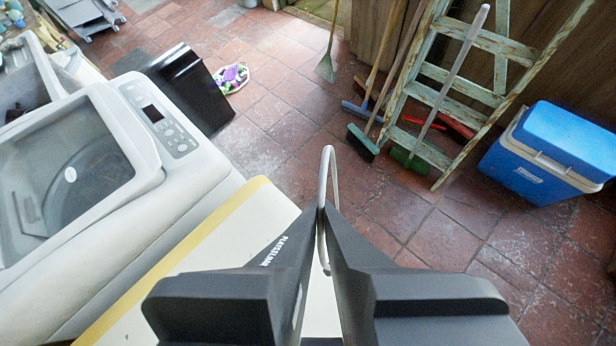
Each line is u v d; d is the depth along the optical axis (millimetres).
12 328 359
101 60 2445
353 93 1734
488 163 1235
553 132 940
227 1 2643
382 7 1440
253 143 1644
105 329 376
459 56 697
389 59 1672
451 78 769
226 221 441
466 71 1376
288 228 93
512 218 1194
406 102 1632
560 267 1060
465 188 1301
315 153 1537
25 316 366
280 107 1765
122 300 395
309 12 2311
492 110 1417
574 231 1121
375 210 1313
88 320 488
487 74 1301
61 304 408
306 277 94
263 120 1727
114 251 432
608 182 1201
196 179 489
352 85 1725
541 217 1174
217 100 1574
